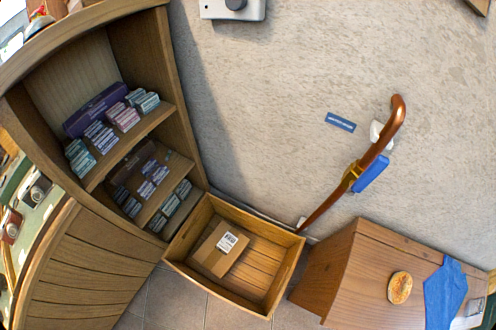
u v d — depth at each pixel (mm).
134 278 484
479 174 127
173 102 420
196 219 667
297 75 265
